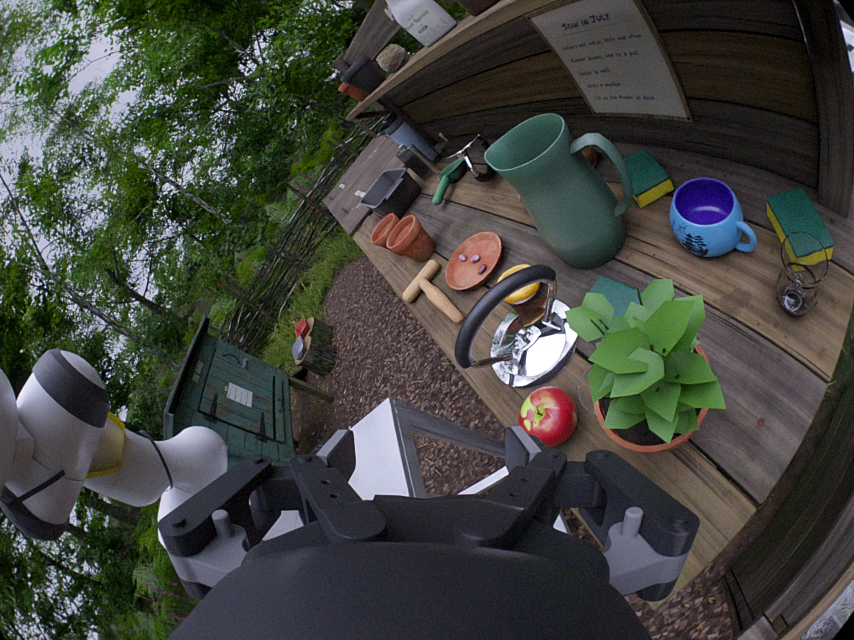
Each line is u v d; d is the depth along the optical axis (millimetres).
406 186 1043
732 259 270
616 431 240
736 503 166
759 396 195
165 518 55
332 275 4291
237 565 53
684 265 326
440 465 1517
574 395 377
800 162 165
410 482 555
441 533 66
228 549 58
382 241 872
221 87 11752
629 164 424
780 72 104
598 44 314
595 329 217
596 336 214
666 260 350
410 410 734
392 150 1952
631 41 264
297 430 2859
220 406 1570
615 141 509
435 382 1846
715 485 194
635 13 213
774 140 188
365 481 623
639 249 391
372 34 682
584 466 100
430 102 922
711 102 245
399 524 70
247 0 5857
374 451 651
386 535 58
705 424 235
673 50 225
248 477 88
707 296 287
